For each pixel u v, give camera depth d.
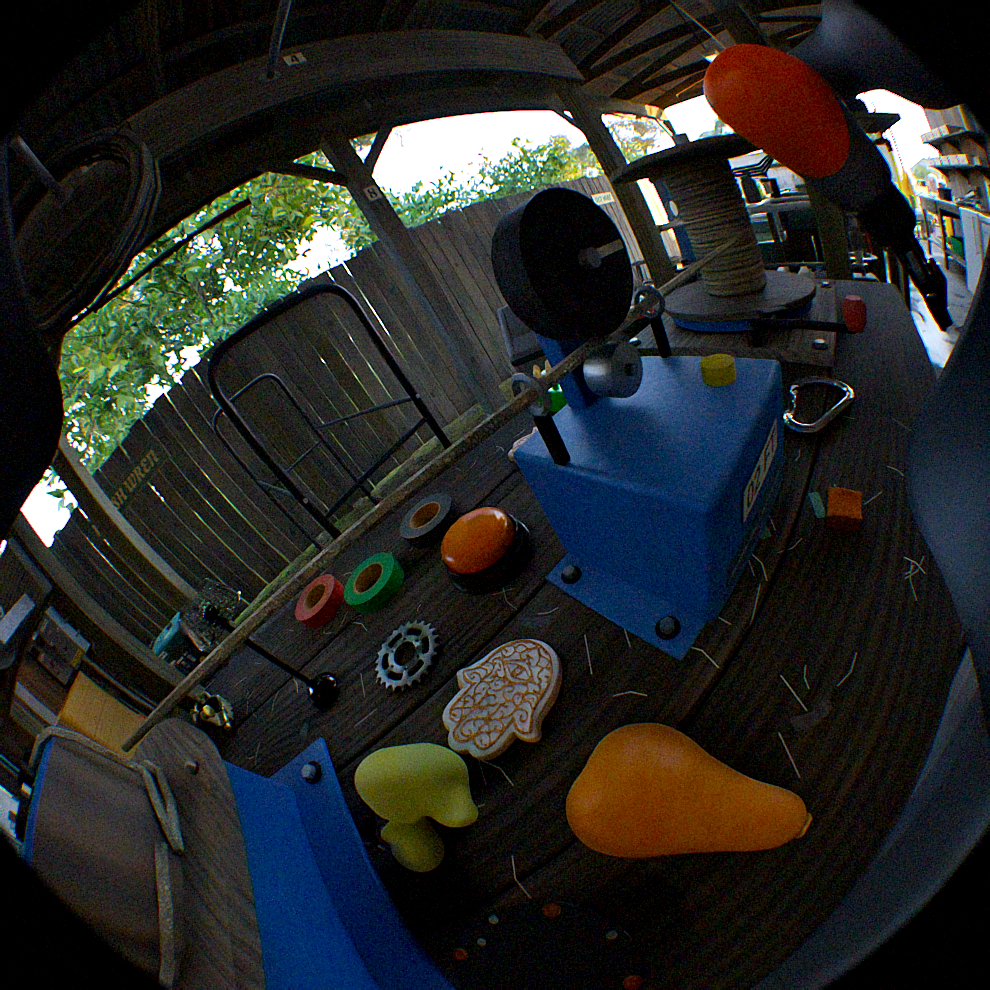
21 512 0.154
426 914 0.089
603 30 1.109
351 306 0.890
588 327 0.166
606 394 0.201
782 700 0.118
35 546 0.167
